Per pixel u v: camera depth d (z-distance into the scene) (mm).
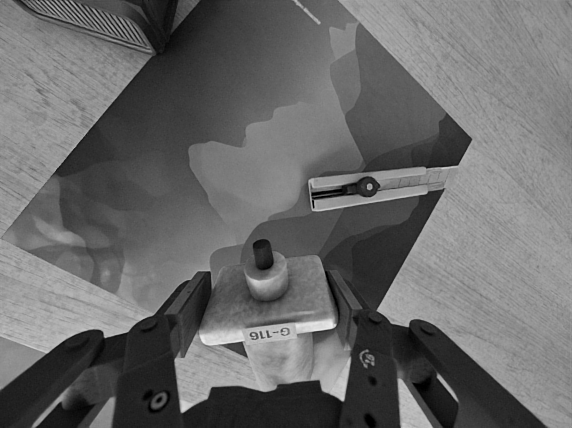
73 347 56
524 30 263
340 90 200
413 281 228
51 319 149
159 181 164
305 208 194
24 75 141
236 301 100
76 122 150
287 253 191
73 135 150
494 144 254
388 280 219
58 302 150
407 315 227
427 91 226
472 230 248
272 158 186
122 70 156
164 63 163
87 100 151
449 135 235
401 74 217
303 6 189
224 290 107
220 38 172
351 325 82
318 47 194
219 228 176
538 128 274
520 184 267
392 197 200
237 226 180
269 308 94
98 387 58
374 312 78
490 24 248
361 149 208
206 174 172
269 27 182
